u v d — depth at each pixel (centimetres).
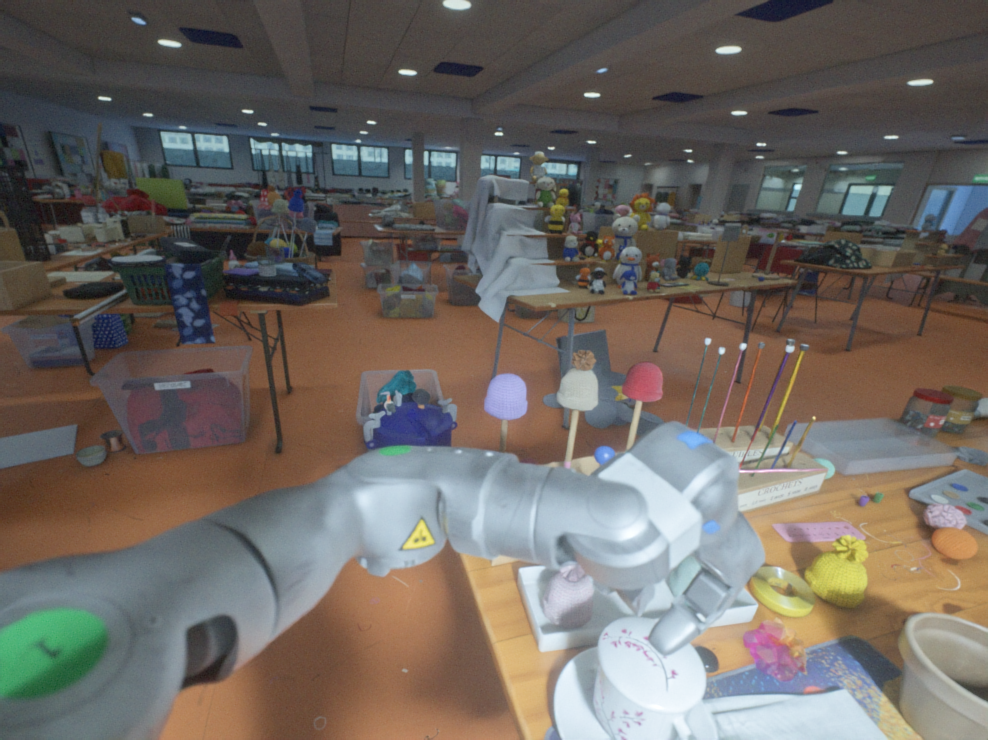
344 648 128.5
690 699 37.4
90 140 1396.1
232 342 360.9
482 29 483.0
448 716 113.3
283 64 570.9
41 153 1151.4
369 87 801.2
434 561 160.0
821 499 81.4
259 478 199.3
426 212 753.0
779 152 1463.7
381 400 232.2
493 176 245.9
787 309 459.9
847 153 1395.7
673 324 480.2
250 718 110.7
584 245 278.4
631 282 242.6
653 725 38.1
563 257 255.2
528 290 240.2
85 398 260.7
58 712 12.0
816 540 71.0
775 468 80.2
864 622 57.6
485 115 871.5
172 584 16.6
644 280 288.7
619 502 23.4
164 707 13.9
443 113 850.0
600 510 23.4
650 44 425.3
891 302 656.3
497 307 233.0
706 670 50.5
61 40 609.0
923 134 986.6
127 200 445.7
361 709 113.8
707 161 1930.5
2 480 189.5
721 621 55.5
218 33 537.7
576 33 480.2
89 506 177.4
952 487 86.6
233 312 183.7
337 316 445.6
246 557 19.1
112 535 163.9
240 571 18.6
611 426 260.4
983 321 568.1
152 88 741.4
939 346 451.2
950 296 729.1
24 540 159.7
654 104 820.8
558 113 907.2
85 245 304.7
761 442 88.7
